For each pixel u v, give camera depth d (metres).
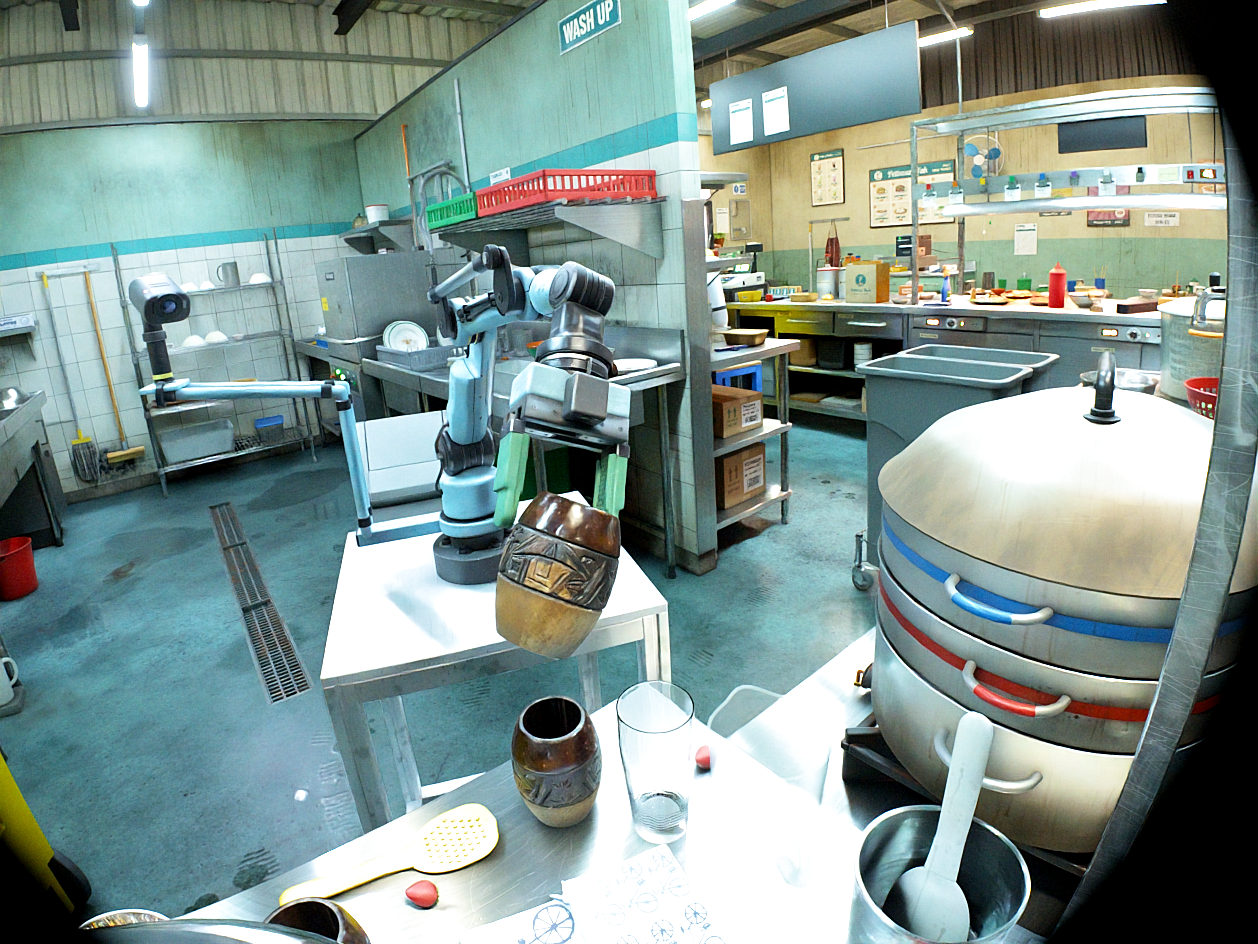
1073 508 0.511
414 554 1.142
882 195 6.733
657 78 2.182
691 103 2.178
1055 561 0.502
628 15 2.225
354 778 0.839
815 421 4.553
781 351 2.693
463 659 0.848
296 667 2.168
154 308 0.803
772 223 8.041
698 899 0.468
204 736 1.816
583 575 0.433
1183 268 4.561
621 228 2.211
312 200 4.843
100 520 3.793
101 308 4.109
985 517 0.566
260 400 4.833
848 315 3.872
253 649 2.292
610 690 1.927
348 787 1.605
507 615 0.440
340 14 4.656
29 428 3.082
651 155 2.290
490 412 1.071
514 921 0.471
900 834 0.424
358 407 3.548
